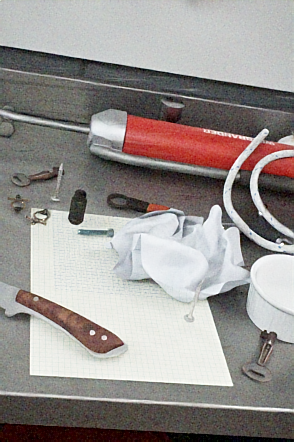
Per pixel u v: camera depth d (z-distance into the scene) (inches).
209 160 34.05
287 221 33.43
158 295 26.69
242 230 30.83
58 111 36.91
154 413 22.53
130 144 33.42
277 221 32.03
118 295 26.19
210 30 35.77
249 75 37.36
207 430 23.27
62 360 22.87
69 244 28.18
